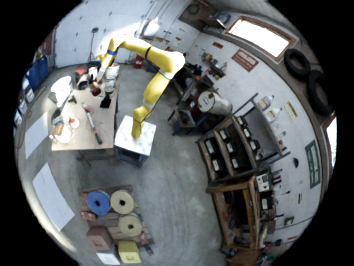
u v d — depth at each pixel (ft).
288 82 1.766
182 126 5.146
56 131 0.856
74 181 2.088
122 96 5.548
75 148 1.268
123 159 3.456
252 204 2.353
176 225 3.149
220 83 5.945
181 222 3.325
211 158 5.841
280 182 2.232
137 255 1.009
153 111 6.148
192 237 2.923
